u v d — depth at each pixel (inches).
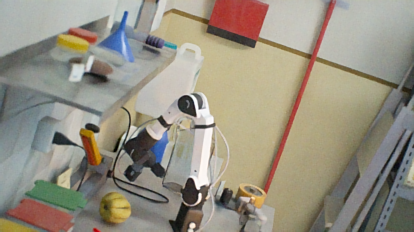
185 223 102.00
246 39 156.93
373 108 158.25
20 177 87.16
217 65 160.05
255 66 159.23
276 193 164.00
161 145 133.37
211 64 160.15
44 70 73.12
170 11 156.64
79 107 66.56
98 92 71.76
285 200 164.08
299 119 160.38
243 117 161.58
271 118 160.98
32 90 66.73
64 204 82.84
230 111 161.63
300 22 156.48
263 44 158.17
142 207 106.76
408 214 161.77
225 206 116.37
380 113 156.47
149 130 103.68
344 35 156.01
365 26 155.20
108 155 122.16
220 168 164.26
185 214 101.87
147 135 103.82
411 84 156.43
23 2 68.04
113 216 97.11
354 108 158.68
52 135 86.98
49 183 86.86
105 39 87.48
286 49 157.86
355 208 143.10
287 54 158.04
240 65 159.53
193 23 158.89
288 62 158.33
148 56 93.81
